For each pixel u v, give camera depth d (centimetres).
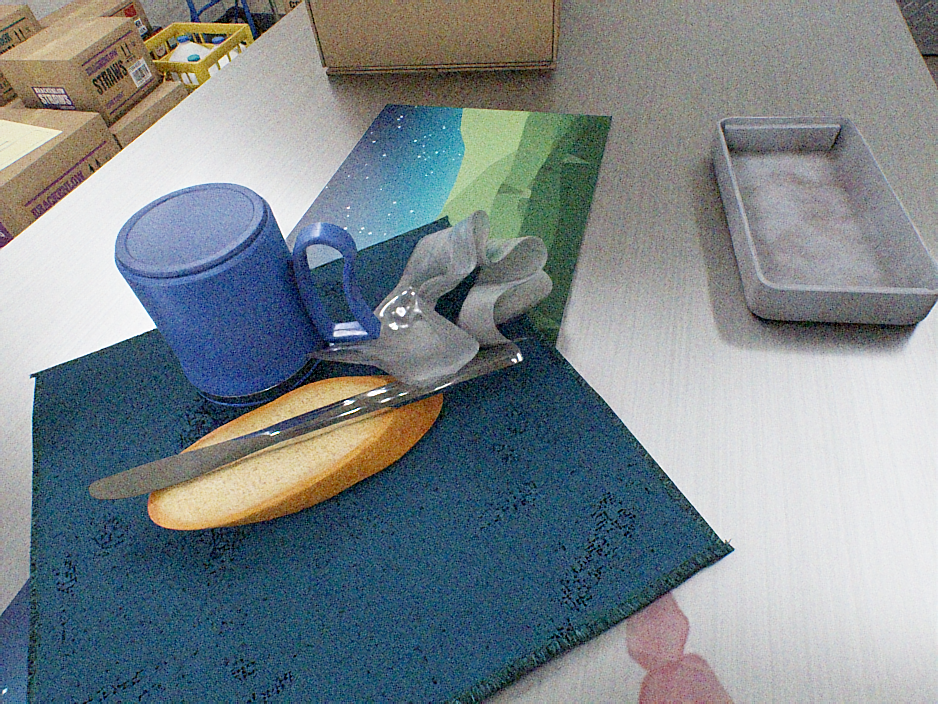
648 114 54.2
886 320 34.6
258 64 70.1
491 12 58.6
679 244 41.8
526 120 54.8
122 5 215.3
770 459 30.1
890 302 33.6
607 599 25.7
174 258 28.2
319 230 30.2
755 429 31.3
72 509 31.3
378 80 64.2
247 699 24.5
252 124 60.0
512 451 31.2
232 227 29.5
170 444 33.4
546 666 24.7
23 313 43.3
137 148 58.8
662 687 23.9
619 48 64.1
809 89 54.5
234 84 66.9
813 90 54.3
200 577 28.1
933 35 231.4
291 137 57.4
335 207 48.2
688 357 35.0
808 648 24.3
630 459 30.3
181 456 29.6
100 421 35.1
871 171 41.6
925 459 29.4
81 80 163.0
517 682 24.5
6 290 45.3
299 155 55.0
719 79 57.4
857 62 57.1
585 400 33.0
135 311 42.3
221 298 28.9
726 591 26.1
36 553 29.7
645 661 24.5
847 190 43.5
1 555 30.5
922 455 29.5
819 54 58.9
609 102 56.3
